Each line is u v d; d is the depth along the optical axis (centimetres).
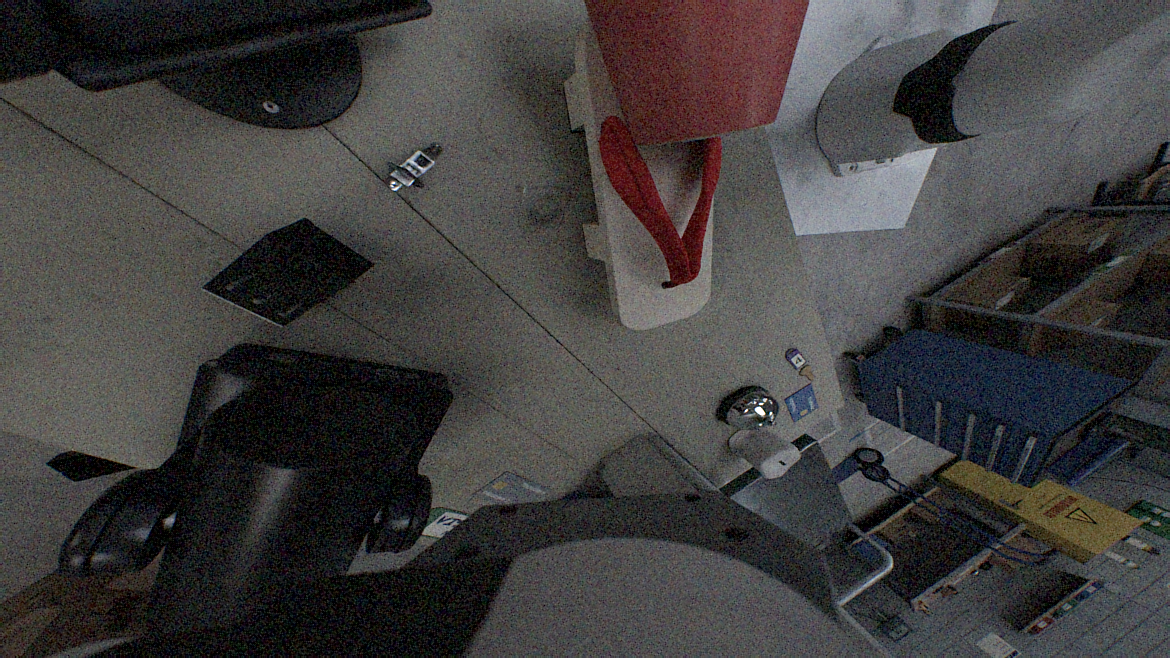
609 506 14.4
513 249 29.8
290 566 17.7
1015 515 363.4
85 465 82.9
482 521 13.2
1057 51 29.7
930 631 353.0
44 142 18.4
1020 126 35.6
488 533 11.7
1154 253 176.1
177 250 22.3
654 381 44.0
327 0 13.5
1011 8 138.8
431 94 23.0
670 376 44.6
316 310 26.8
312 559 18.3
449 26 21.7
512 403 37.8
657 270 29.7
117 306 22.6
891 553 411.6
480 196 26.9
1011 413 155.9
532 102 25.2
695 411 50.0
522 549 10.1
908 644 352.5
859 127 44.3
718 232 36.4
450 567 6.0
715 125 17.8
